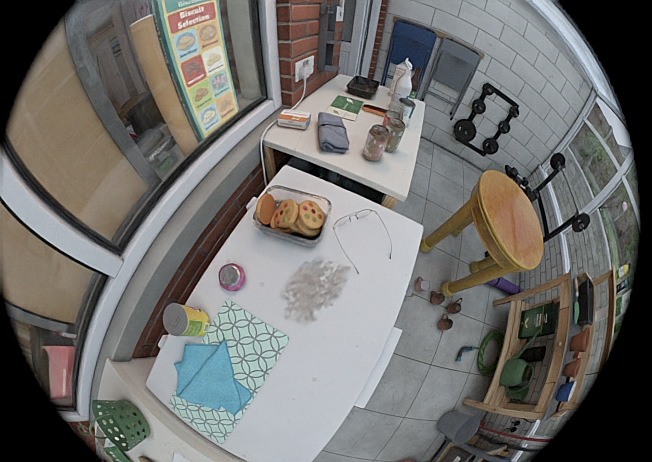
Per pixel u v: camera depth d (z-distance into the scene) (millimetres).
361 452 659
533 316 746
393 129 572
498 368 718
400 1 963
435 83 1538
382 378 979
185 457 143
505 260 686
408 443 659
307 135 681
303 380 364
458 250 1440
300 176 649
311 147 650
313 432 287
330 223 569
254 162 696
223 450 228
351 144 667
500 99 1194
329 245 536
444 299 1157
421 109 860
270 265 502
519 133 1287
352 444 707
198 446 193
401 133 579
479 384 837
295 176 648
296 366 381
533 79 738
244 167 654
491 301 1199
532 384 426
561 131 805
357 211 592
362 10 1115
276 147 669
